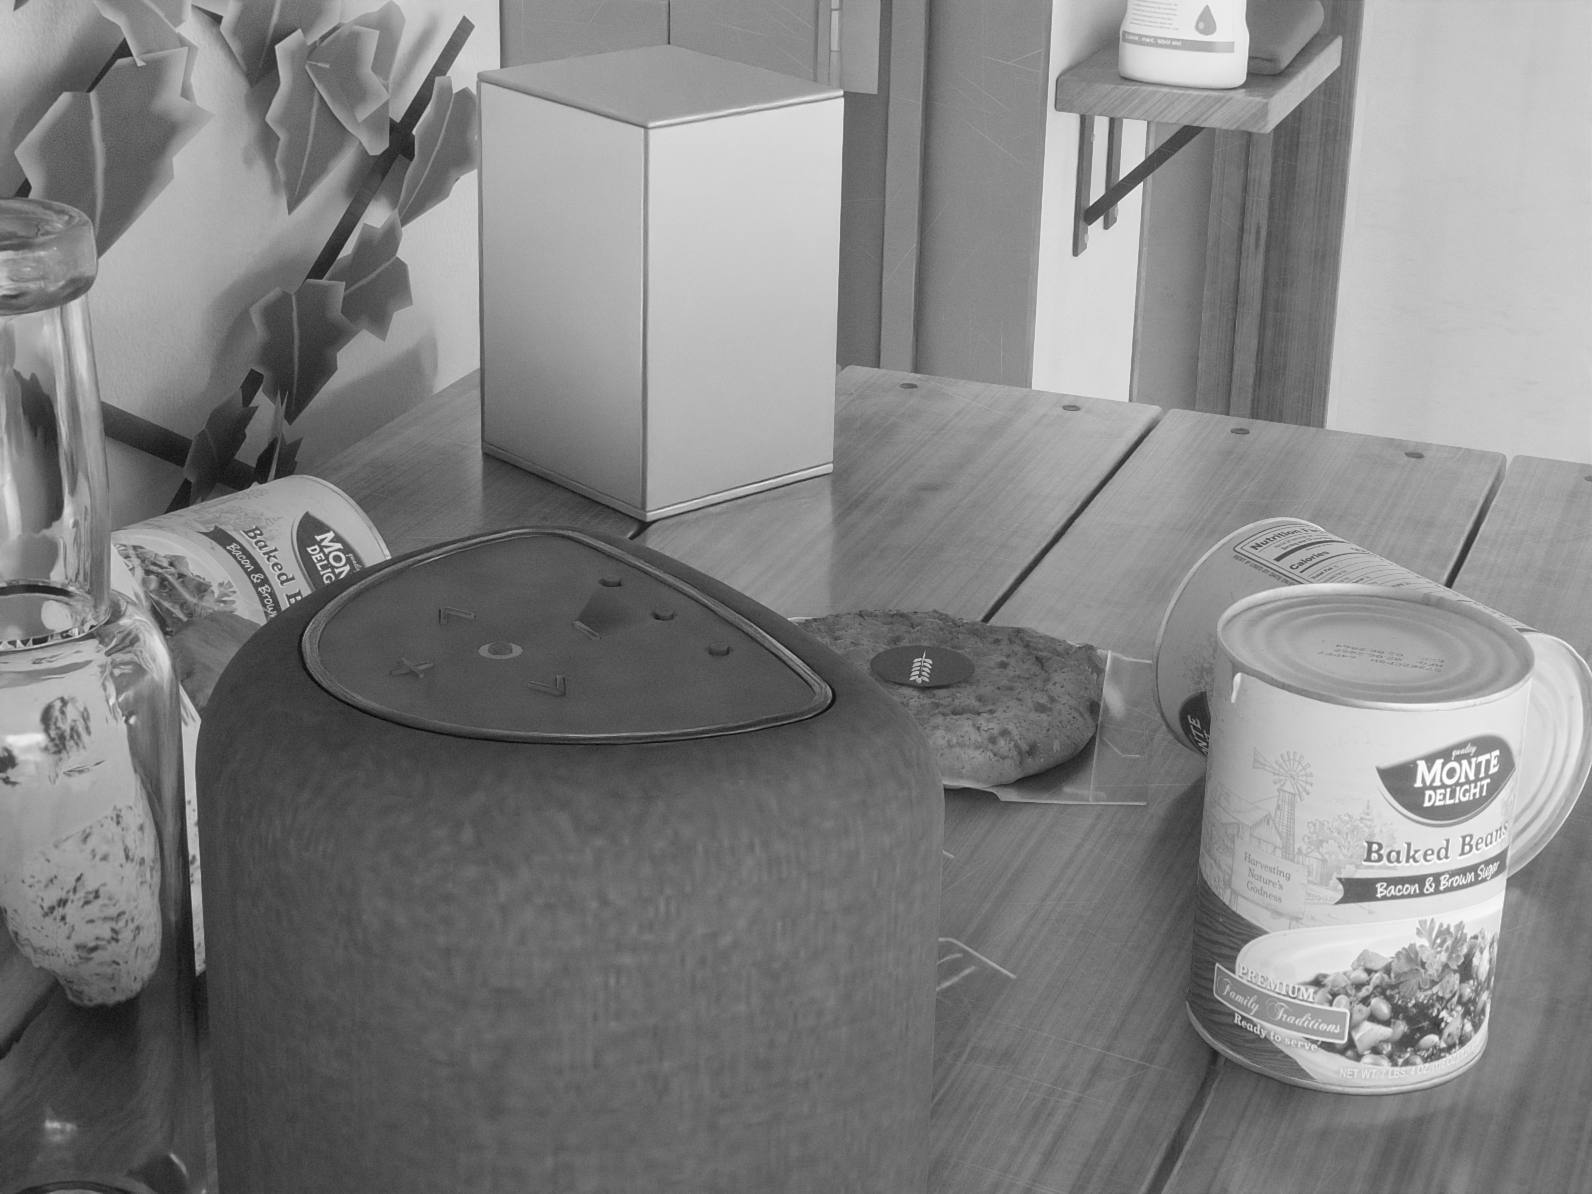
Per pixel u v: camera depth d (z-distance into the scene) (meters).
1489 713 0.688
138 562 0.832
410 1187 0.465
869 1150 0.480
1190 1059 0.732
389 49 1.172
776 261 1.077
